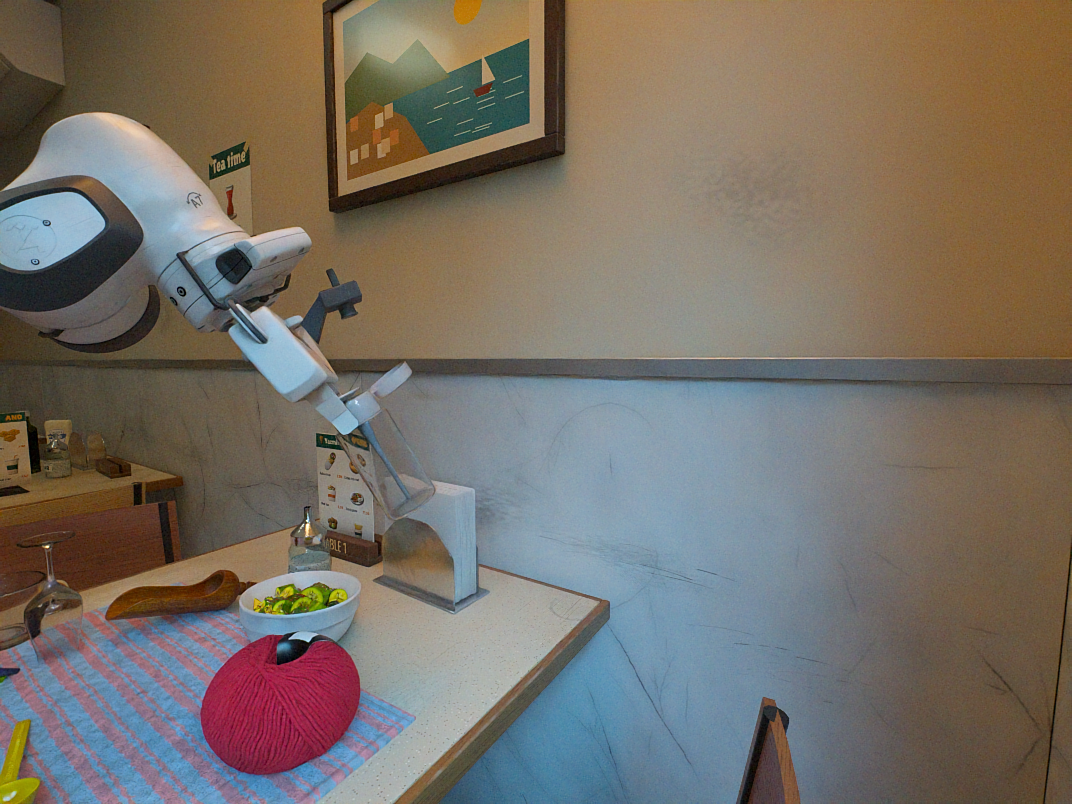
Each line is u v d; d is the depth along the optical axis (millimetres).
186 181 401
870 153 529
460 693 526
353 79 944
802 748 611
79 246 348
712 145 616
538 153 726
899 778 556
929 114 499
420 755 443
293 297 1132
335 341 1059
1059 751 464
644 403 691
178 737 457
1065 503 466
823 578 585
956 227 495
